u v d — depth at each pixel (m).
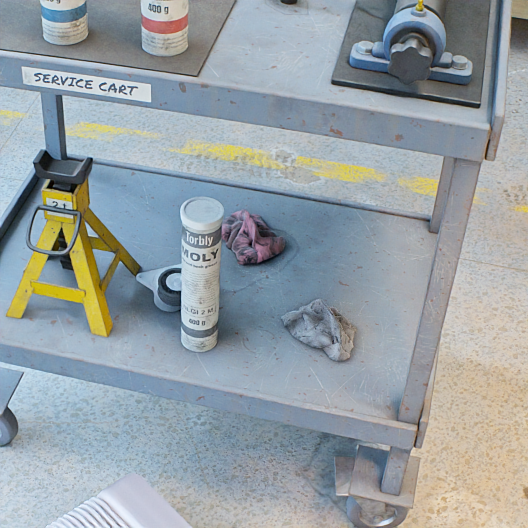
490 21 1.283
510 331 2.014
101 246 1.678
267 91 1.156
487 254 2.178
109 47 1.237
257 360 1.560
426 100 1.151
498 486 1.749
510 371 1.938
